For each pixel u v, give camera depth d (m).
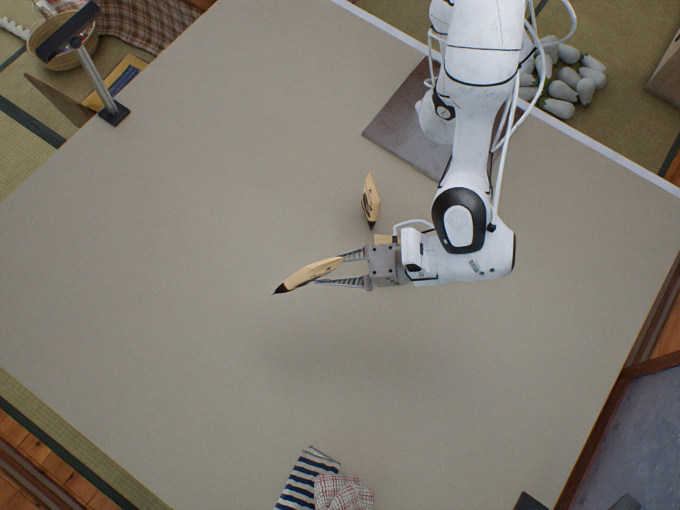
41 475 1.890
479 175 0.983
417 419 1.213
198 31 1.595
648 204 1.442
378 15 2.732
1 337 1.242
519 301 1.326
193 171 1.422
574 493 1.860
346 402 1.220
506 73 0.811
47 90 2.013
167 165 1.425
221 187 1.408
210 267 1.326
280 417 1.203
